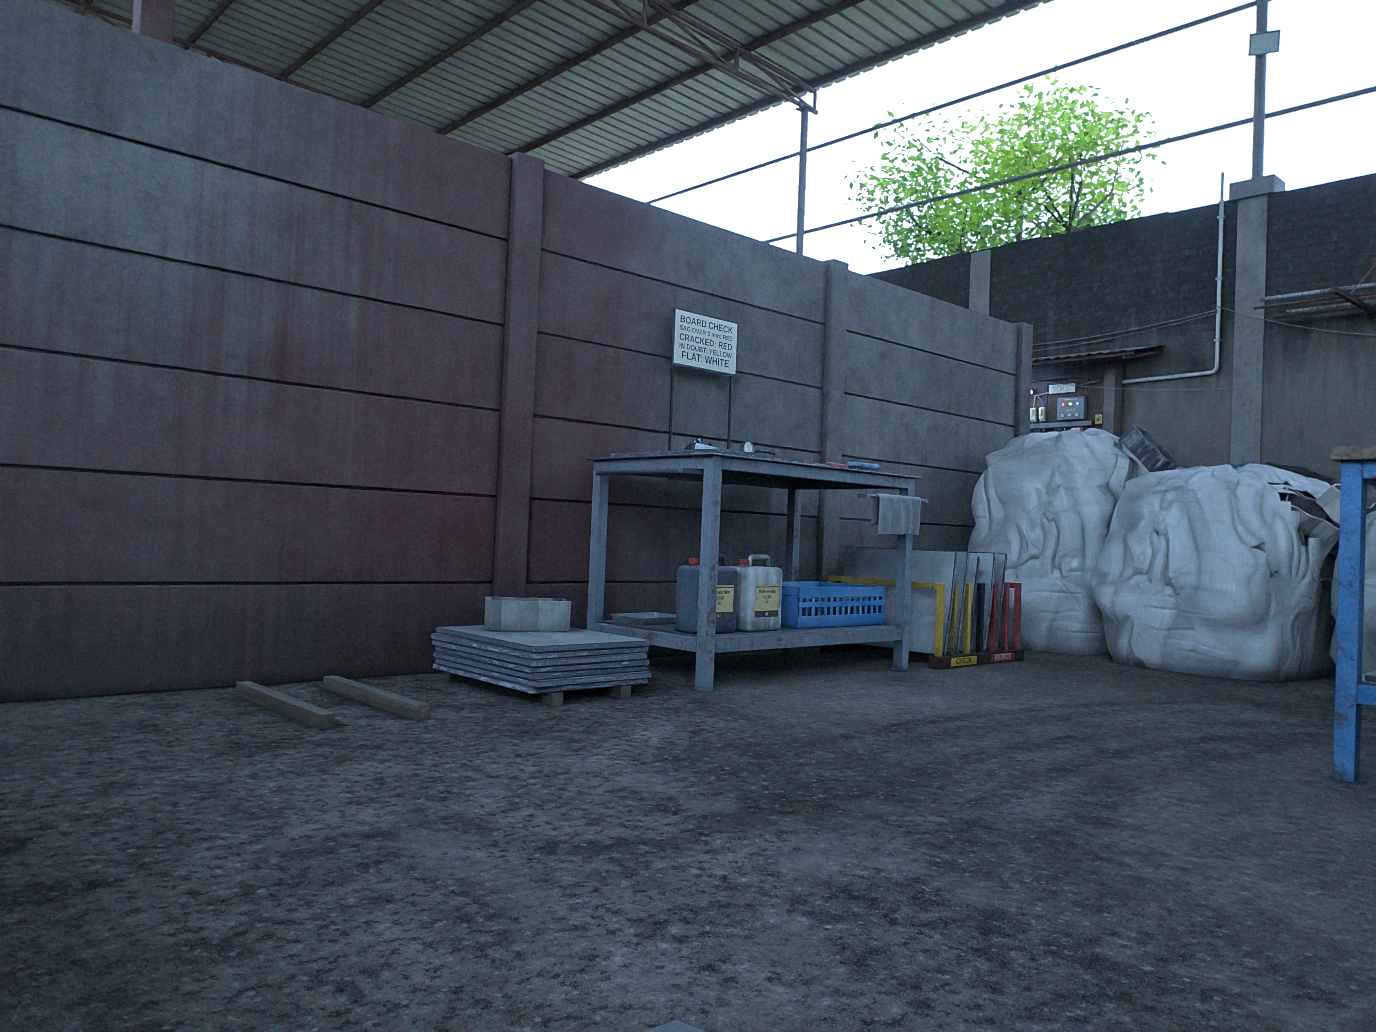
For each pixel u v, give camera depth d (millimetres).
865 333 5203
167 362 2961
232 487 3087
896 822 1898
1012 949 1321
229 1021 1050
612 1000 1131
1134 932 1397
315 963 1195
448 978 1170
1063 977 1241
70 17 2782
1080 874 1637
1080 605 5036
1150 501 4595
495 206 3703
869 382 5231
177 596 2983
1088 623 5045
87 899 1362
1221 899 1546
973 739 2741
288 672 3208
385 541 3427
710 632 3383
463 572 3632
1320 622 4402
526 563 3773
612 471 3675
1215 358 9767
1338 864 1748
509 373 3712
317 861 1551
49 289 2758
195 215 3007
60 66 2767
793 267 4824
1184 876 1649
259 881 1456
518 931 1314
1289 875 1676
